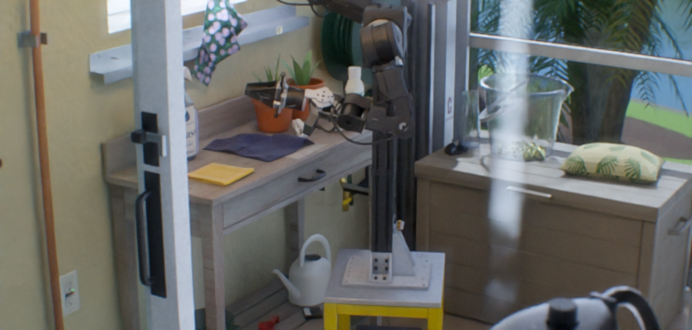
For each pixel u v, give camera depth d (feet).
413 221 14.646
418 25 13.876
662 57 13.259
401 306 10.164
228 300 12.139
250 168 10.156
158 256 5.863
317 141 11.108
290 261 13.067
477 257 13.055
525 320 2.827
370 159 11.763
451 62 14.006
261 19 11.801
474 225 12.967
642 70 13.438
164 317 5.983
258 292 12.336
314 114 9.406
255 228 12.357
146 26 5.523
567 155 13.398
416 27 13.587
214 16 10.686
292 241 12.836
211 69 10.942
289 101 9.470
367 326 11.307
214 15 10.684
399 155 14.509
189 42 10.866
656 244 11.870
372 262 10.568
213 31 10.703
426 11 13.821
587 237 12.247
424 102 14.168
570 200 12.176
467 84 14.497
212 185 9.819
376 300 10.157
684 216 12.865
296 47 12.457
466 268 13.172
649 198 11.925
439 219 13.197
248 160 10.511
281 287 12.470
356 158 11.509
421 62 14.015
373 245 10.537
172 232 5.786
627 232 11.974
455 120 14.601
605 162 12.480
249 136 10.978
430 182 13.134
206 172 10.096
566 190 12.180
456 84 14.458
